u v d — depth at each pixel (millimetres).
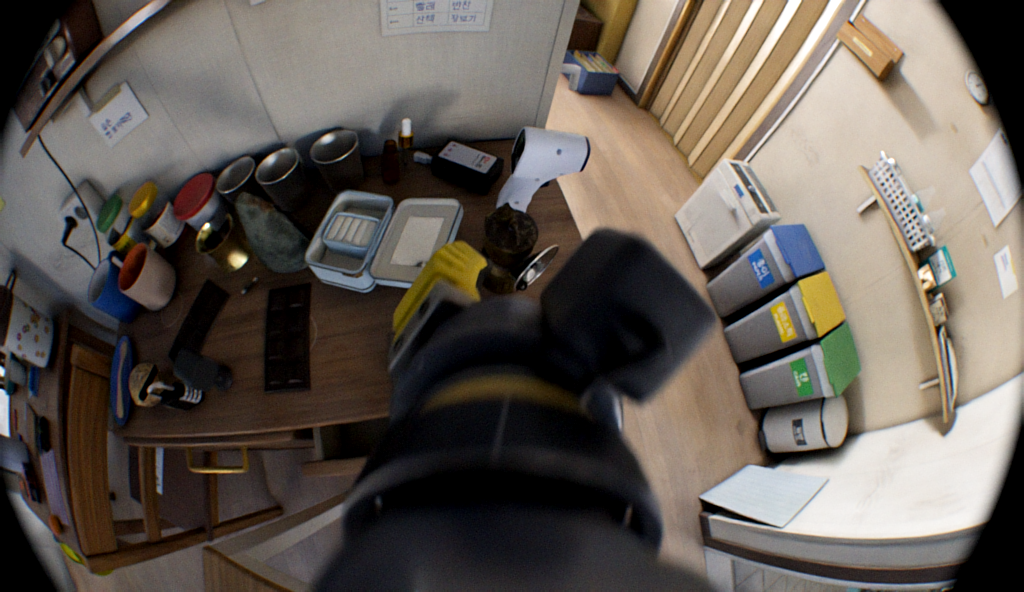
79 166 151
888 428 591
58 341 261
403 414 61
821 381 776
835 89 611
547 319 54
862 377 768
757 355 1118
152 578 473
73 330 332
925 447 303
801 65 712
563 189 1507
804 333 857
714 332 1310
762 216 1003
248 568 220
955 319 293
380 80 338
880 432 621
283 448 730
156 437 252
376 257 327
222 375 290
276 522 386
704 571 886
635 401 51
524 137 289
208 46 182
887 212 484
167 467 477
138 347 281
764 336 1064
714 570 882
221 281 342
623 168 1631
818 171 860
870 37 303
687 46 1357
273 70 261
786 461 1018
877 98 433
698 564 901
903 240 446
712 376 1227
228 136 311
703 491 1031
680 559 913
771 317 1017
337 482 926
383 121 401
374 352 338
